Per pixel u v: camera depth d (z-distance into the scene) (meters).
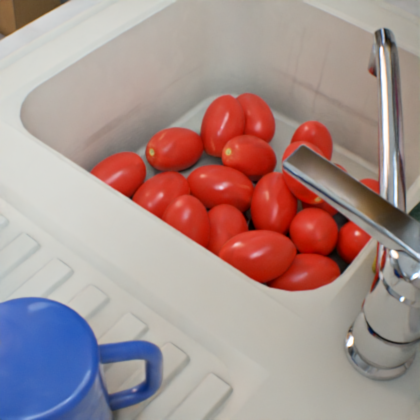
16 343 0.341
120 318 0.467
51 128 0.675
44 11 2.185
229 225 0.678
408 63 0.691
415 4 0.753
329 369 0.435
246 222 0.742
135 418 0.419
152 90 0.778
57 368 0.332
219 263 0.492
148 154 0.764
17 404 0.319
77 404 0.324
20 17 2.116
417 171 0.750
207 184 0.721
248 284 0.480
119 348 0.360
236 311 0.465
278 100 0.848
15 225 0.522
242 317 0.462
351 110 0.779
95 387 0.336
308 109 0.823
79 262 0.500
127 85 0.738
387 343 0.401
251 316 0.463
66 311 0.355
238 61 0.848
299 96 0.821
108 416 0.377
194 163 0.783
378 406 0.416
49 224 0.518
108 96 0.722
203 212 0.661
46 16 0.714
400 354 0.407
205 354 0.450
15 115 0.601
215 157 0.809
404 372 0.428
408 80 0.702
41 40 0.670
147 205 0.703
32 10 2.140
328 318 0.461
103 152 0.760
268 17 0.786
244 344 0.448
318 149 0.696
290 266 0.640
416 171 0.751
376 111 0.755
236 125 0.769
